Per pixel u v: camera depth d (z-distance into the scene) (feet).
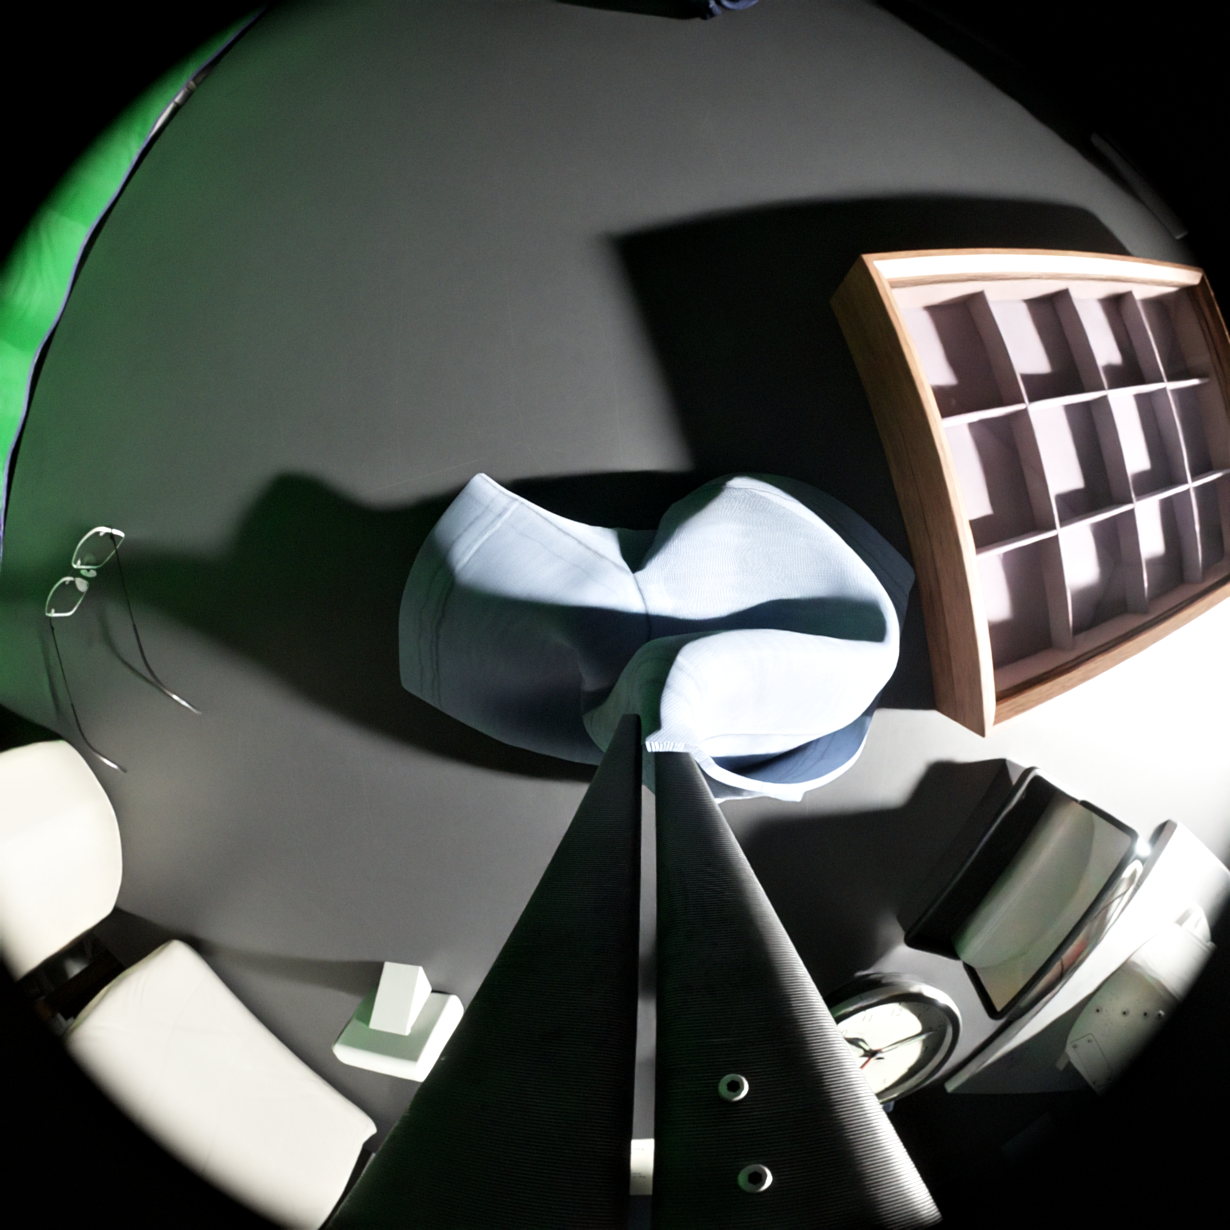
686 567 0.501
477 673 0.572
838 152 0.541
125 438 0.737
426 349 0.650
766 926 0.166
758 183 0.567
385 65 0.587
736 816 0.676
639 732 0.307
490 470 0.660
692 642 0.350
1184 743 0.563
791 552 0.505
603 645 0.492
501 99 0.584
